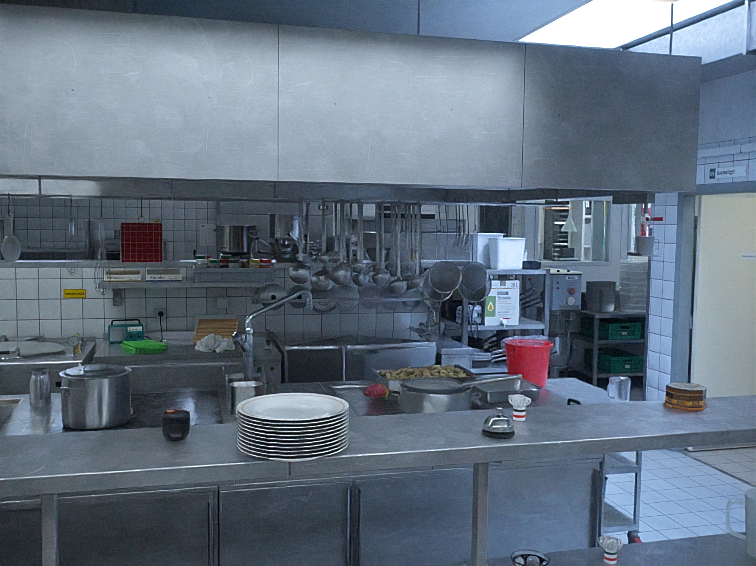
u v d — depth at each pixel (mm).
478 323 5922
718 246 5983
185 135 2746
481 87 3013
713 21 4491
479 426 2003
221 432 1918
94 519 2898
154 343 5337
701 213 5921
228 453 1746
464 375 4022
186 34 2720
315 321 6129
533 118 3079
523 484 3344
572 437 1909
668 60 3212
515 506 3342
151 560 2964
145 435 1884
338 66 2865
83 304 5677
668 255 6125
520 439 1886
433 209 11125
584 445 1891
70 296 5646
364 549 3203
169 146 2735
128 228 3761
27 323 5590
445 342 5782
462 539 3312
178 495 2968
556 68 3087
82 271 5658
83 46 2638
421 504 3251
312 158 2867
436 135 2982
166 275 5563
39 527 2869
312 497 3105
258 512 3054
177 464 1663
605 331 8349
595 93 3139
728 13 4368
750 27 4200
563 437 1908
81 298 5672
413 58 2935
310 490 3101
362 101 2898
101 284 5366
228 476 1674
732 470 5625
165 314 5782
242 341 3439
